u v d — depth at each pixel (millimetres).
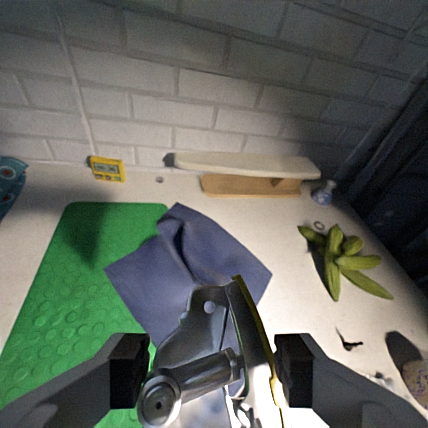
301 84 550
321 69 526
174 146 625
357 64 536
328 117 636
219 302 97
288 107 589
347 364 386
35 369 294
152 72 469
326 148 730
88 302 364
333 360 67
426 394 352
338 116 639
